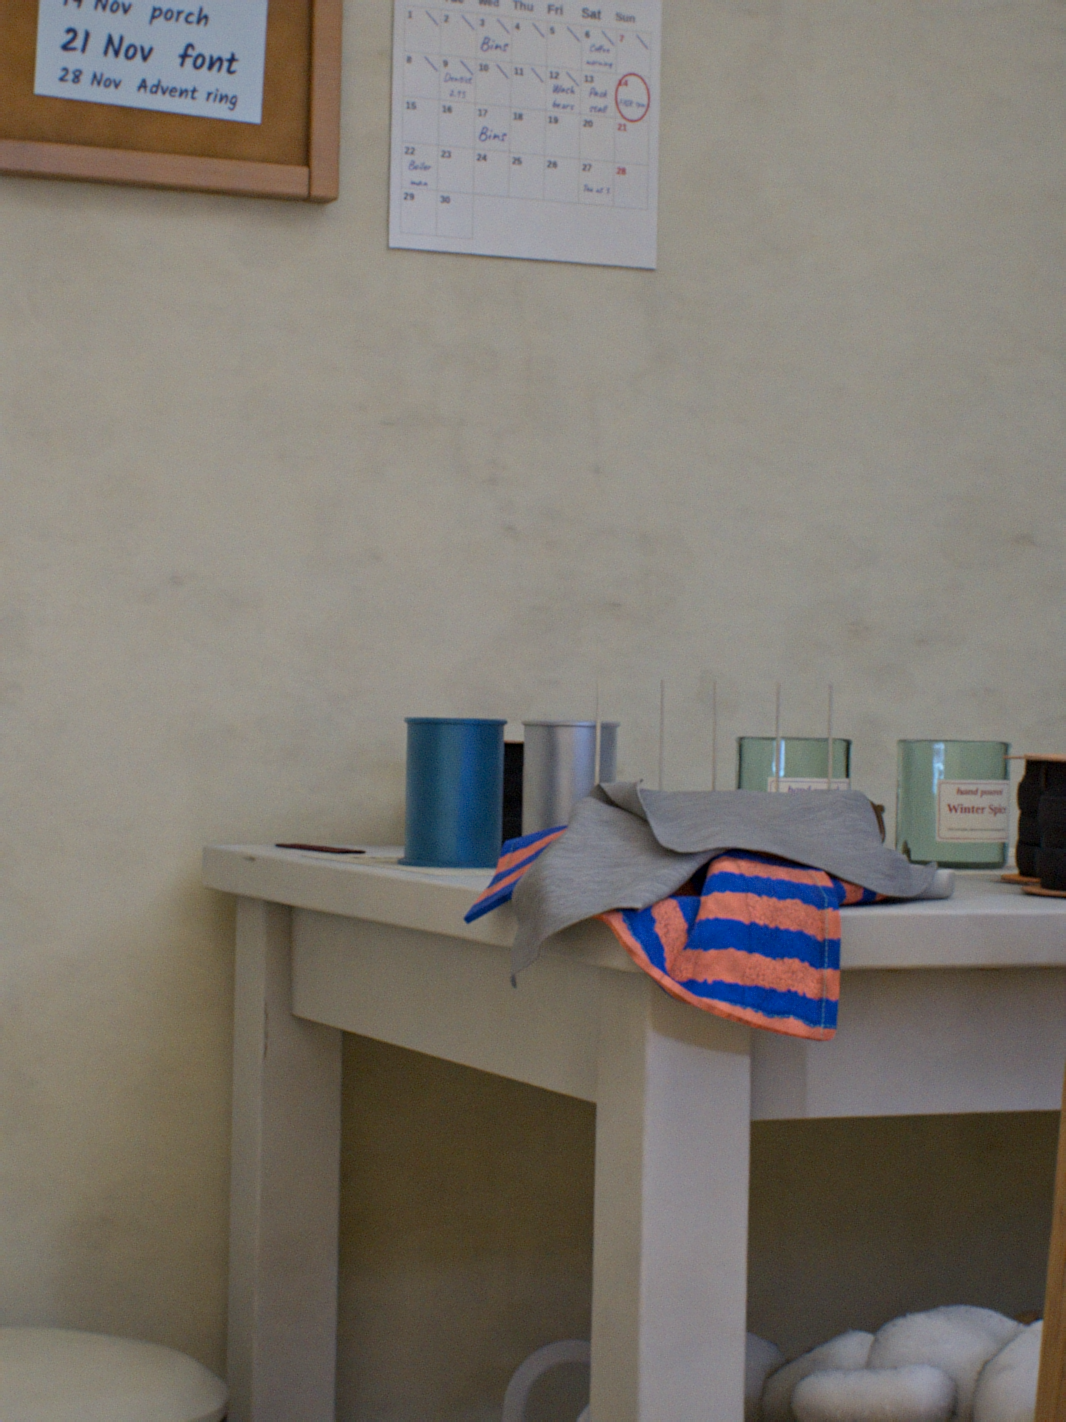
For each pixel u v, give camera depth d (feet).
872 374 8.005
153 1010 7.285
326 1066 7.103
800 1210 7.943
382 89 7.486
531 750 6.737
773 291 7.894
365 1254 7.492
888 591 8.027
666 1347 5.252
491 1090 7.614
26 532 7.161
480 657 7.594
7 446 7.143
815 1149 7.958
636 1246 5.252
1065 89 8.220
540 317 7.649
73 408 7.201
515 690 7.631
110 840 7.243
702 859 5.229
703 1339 5.279
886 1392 5.319
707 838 5.296
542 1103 7.666
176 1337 7.312
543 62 7.637
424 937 6.331
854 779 7.993
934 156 8.070
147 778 7.276
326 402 7.438
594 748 6.707
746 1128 5.307
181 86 7.237
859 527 7.993
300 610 7.417
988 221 8.133
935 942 5.370
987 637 8.141
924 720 8.071
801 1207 7.944
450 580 7.563
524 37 7.617
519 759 7.092
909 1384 5.300
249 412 7.364
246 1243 7.102
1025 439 8.181
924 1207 8.081
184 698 7.308
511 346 7.620
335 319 7.445
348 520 7.461
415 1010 6.368
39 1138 7.183
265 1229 7.050
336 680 7.453
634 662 7.753
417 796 6.444
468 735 6.417
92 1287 7.234
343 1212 7.469
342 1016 6.755
